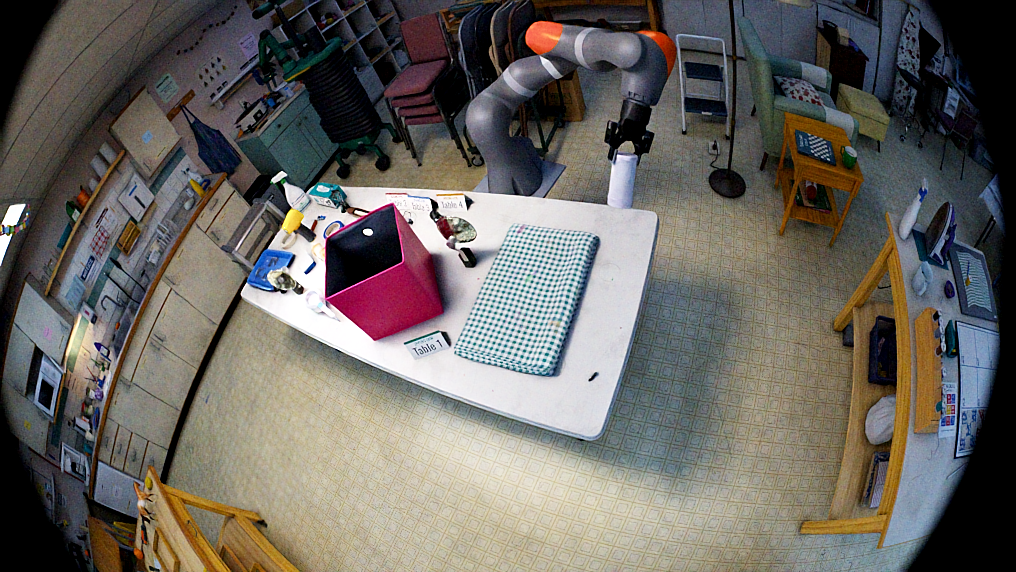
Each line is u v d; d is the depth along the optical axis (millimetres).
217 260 2626
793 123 1452
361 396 2042
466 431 1762
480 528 1452
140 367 1926
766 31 2358
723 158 2202
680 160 2304
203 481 1951
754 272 1717
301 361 2323
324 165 3623
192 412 2392
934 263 588
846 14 1531
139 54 1326
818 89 1725
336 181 3441
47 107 423
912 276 640
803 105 1479
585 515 1364
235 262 2140
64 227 1399
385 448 1818
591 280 1175
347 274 1301
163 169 2353
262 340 2564
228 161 2999
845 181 1224
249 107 2921
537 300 1183
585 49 899
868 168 1696
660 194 2200
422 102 2454
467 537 1438
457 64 2590
